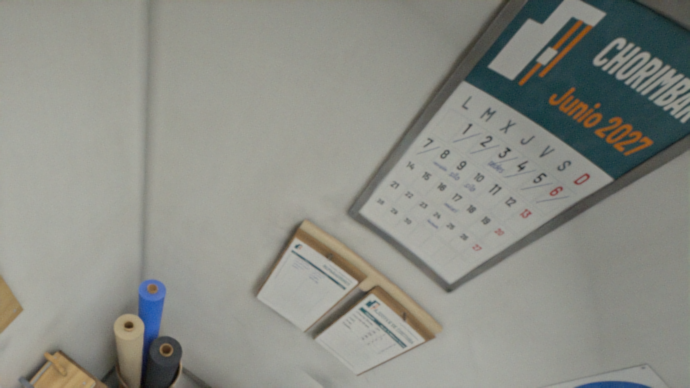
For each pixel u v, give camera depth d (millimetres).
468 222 290
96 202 701
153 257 1134
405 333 546
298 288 724
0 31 227
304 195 511
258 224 673
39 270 717
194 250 941
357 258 522
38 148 439
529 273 258
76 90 388
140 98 509
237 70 360
